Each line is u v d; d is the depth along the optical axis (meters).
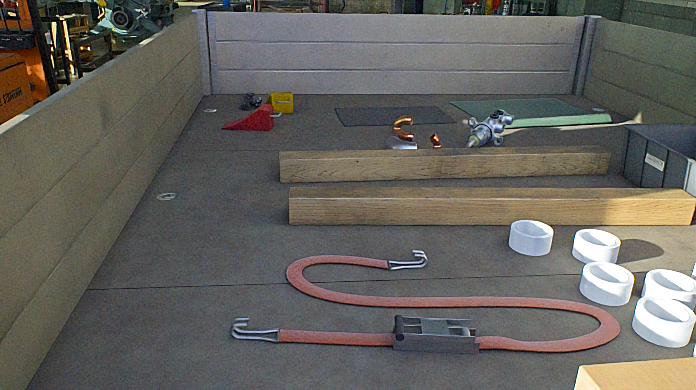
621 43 2.672
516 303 1.174
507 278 1.275
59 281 1.063
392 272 1.288
